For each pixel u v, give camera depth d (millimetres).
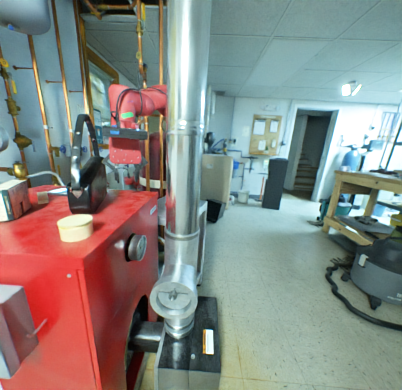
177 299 452
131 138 500
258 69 2200
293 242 2040
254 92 3062
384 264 1147
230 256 1701
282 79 2455
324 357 891
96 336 369
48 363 389
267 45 1702
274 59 1946
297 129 4749
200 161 453
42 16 737
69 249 327
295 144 4804
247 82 2623
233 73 2361
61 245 338
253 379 788
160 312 448
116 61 2200
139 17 901
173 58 372
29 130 1115
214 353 552
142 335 628
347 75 2237
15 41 1004
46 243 342
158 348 557
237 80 2586
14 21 713
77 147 442
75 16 1267
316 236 2225
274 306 1172
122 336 503
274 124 3427
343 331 1029
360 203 3430
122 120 523
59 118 1334
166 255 519
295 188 5054
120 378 508
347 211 2447
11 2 652
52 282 325
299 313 1130
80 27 1473
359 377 817
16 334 323
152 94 679
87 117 533
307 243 2035
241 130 3510
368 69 2057
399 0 1148
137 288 602
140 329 643
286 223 2589
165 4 1728
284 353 899
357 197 3402
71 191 430
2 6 654
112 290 426
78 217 383
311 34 1517
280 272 1511
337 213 2461
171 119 408
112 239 402
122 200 634
